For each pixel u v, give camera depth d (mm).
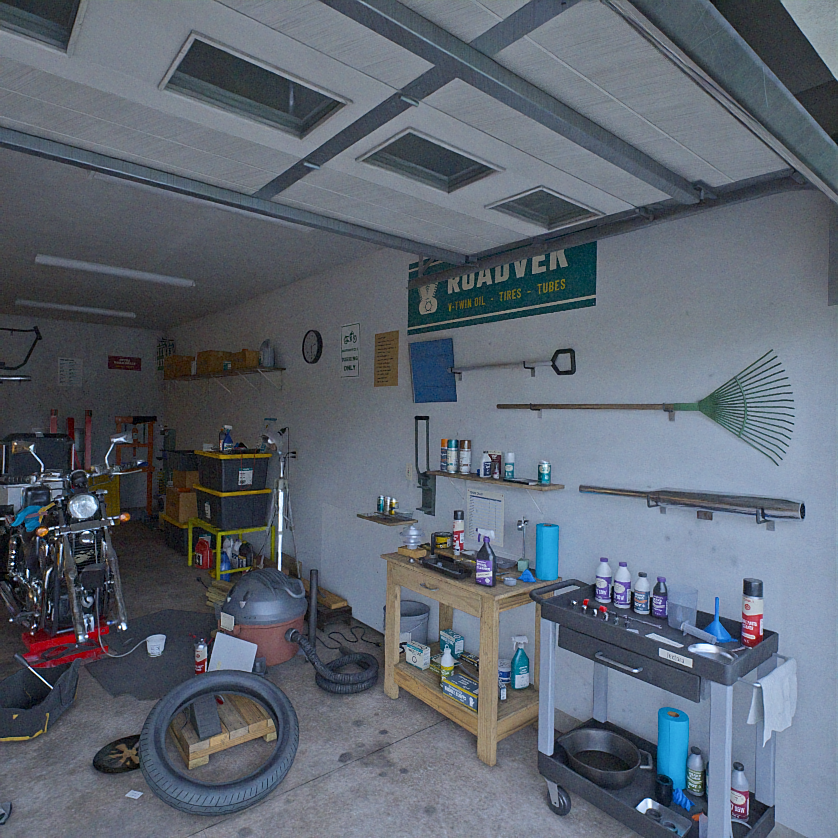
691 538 2332
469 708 2659
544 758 2243
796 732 2028
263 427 5617
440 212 2313
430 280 3346
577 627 2133
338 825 2154
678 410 2342
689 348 2351
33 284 5546
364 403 4271
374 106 1514
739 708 2178
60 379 7779
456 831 2135
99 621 3702
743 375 2185
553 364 2842
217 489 5213
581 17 1137
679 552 2370
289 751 2408
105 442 8148
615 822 2200
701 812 2028
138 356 8415
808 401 2015
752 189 1973
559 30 1180
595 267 2708
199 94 1515
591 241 2476
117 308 6785
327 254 4283
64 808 2215
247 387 6066
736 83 669
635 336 2542
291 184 2059
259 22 1197
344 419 4494
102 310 6818
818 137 818
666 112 1487
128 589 4912
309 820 2177
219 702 2806
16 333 7455
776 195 2106
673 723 2154
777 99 719
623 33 1181
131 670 3383
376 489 4128
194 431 7458
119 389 8256
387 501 3889
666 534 2415
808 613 2005
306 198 2199
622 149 1647
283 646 3358
